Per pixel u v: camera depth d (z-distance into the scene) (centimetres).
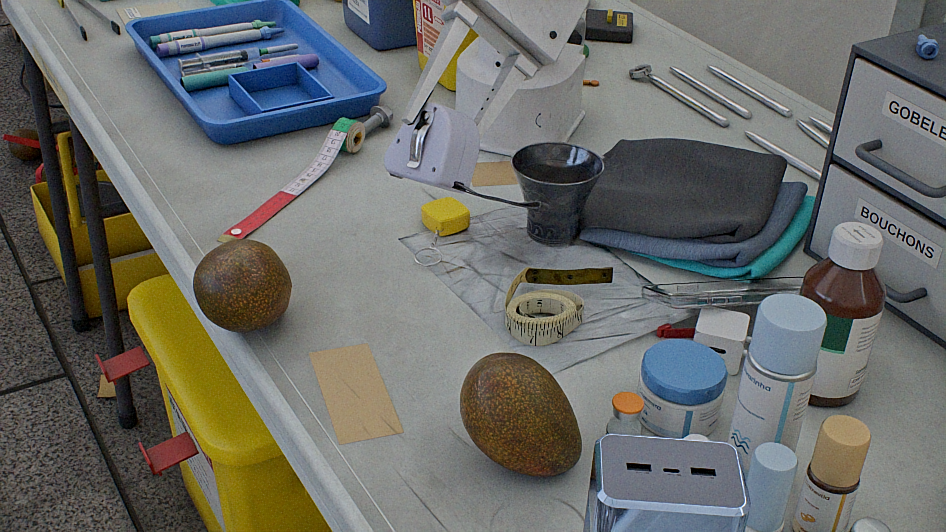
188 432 158.3
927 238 92.9
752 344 74.3
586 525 62.2
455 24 85.4
